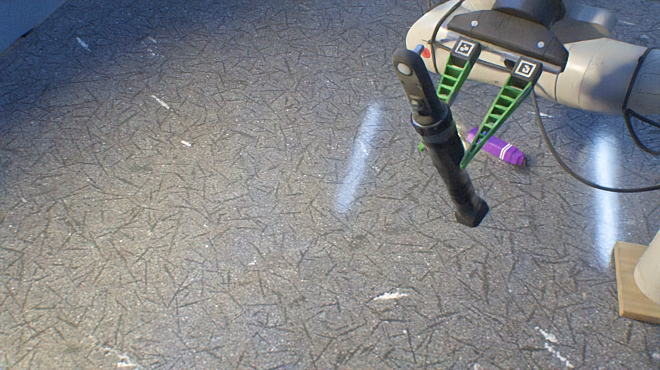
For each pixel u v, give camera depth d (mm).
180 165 1060
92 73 1252
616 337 820
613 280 883
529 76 593
